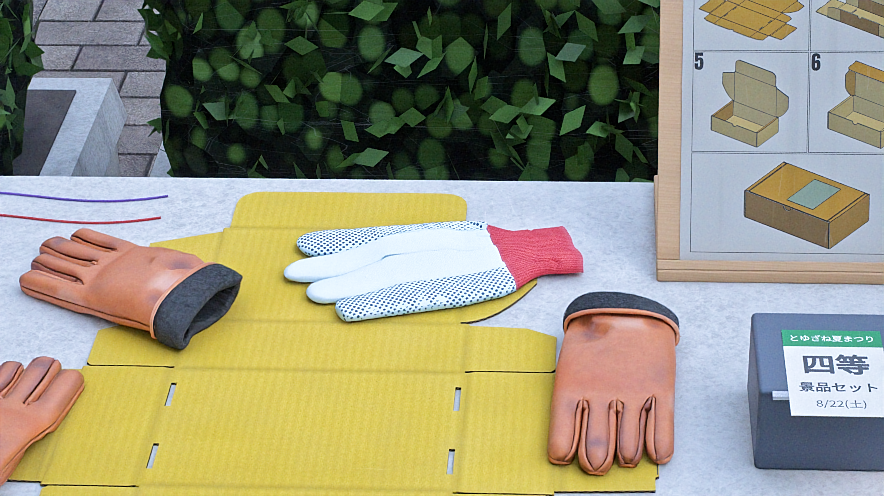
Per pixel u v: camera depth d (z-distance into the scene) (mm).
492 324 1891
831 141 1931
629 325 1814
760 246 1940
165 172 2626
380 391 1806
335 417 1776
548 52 2287
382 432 1757
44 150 2673
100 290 1898
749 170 1937
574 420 1737
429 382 1815
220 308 1901
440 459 1725
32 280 1936
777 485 1691
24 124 2732
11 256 2007
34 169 2634
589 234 2014
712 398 1791
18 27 2613
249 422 1773
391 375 1825
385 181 2107
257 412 1785
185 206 2076
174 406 1795
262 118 2362
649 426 1730
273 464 1725
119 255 1952
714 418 1767
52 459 1738
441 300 1901
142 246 1964
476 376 1820
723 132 1937
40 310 1928
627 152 2311
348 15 2286
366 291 1919
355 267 1952
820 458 1698
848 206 1933
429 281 1925
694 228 1944
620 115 2287
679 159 1942
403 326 1887
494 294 1912
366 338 1873
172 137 2403
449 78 2303
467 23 2283
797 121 1932
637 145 2334
